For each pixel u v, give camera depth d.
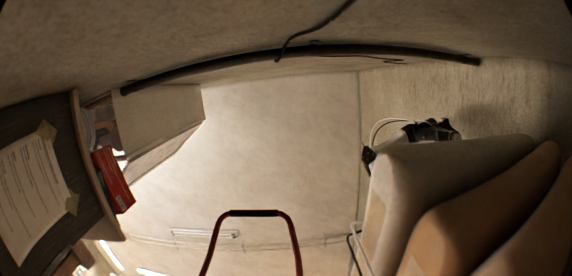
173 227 2.649
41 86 0.140
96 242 3.025
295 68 1.299
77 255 0.446
